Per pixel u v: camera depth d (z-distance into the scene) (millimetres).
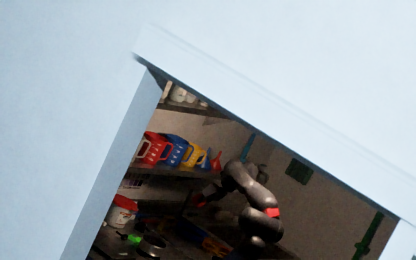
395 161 3031
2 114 3885
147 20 3515
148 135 5795
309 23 3179
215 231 6746
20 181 3838
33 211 3804
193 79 3336
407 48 3004
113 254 5481
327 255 6746
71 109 3702
